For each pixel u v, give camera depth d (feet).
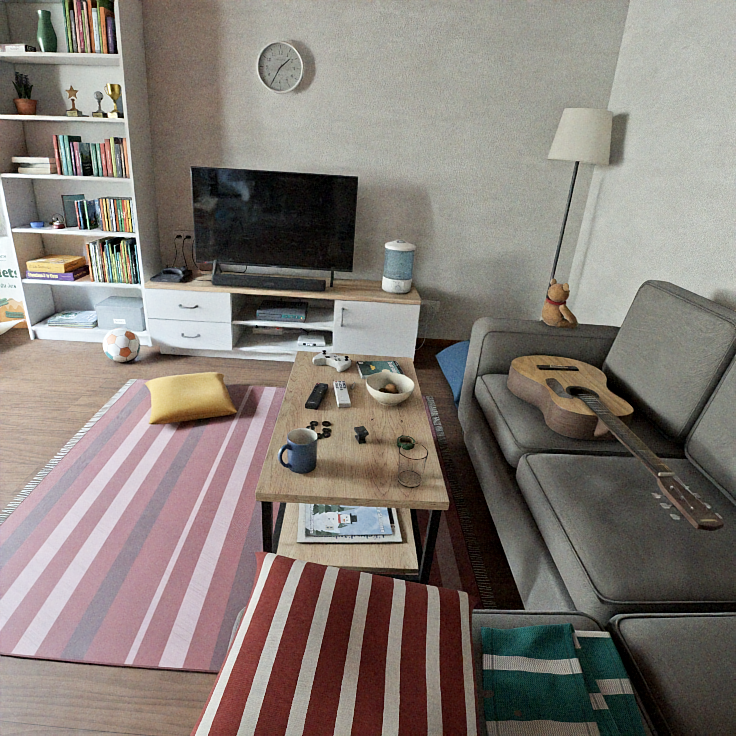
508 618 2.903
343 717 1.701
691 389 4.696
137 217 8.737
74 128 8.883
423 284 10.346
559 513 3.897
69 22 7.487
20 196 8.959
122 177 8.535
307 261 9.390
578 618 2.935
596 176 9.273
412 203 9.645
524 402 5.618
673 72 6.955
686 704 2.422
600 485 4.187
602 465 4.493
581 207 9.686
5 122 8.346
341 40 8.440
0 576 4.386
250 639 1.975
